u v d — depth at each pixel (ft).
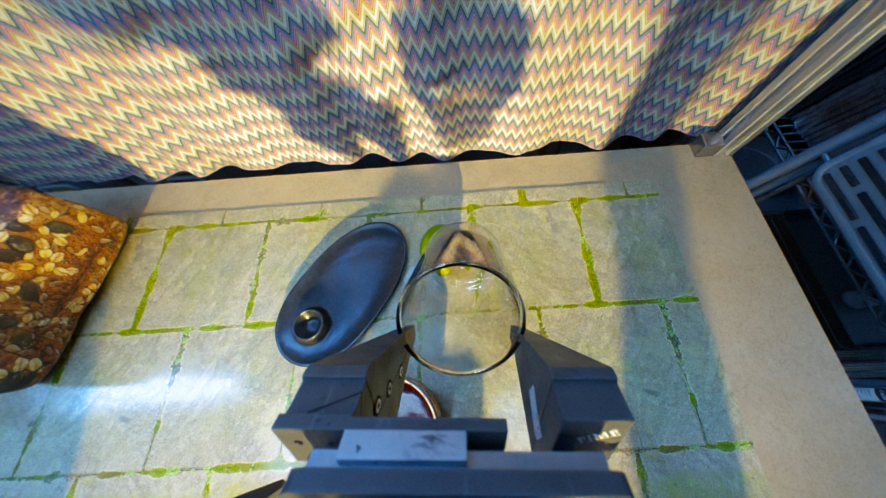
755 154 3.089
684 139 2.724
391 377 0.467
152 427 1.088
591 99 1.273
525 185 1.434
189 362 1.175
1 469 1.059
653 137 1.480
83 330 1.251
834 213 1.545
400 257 1.274
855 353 2.188
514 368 1.103
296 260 1.330
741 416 1.005
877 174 1.403
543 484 0.252
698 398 1.033
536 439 0.426
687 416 1.014
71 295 1.184
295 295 1.231
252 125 1.314
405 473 0.260
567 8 0.907
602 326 1.147
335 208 1.430
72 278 1.179
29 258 1.057
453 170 1.493
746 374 1.061
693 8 0.939
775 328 1.117
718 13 0.977
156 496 1.002
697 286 1.196
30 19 0.896
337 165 3.733
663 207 1.339
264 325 1.219
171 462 1.040
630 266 1.237
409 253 1.314
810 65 1.019
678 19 0.936
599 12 0.955
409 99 1.226
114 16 0.869
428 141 1.435
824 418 0.997
